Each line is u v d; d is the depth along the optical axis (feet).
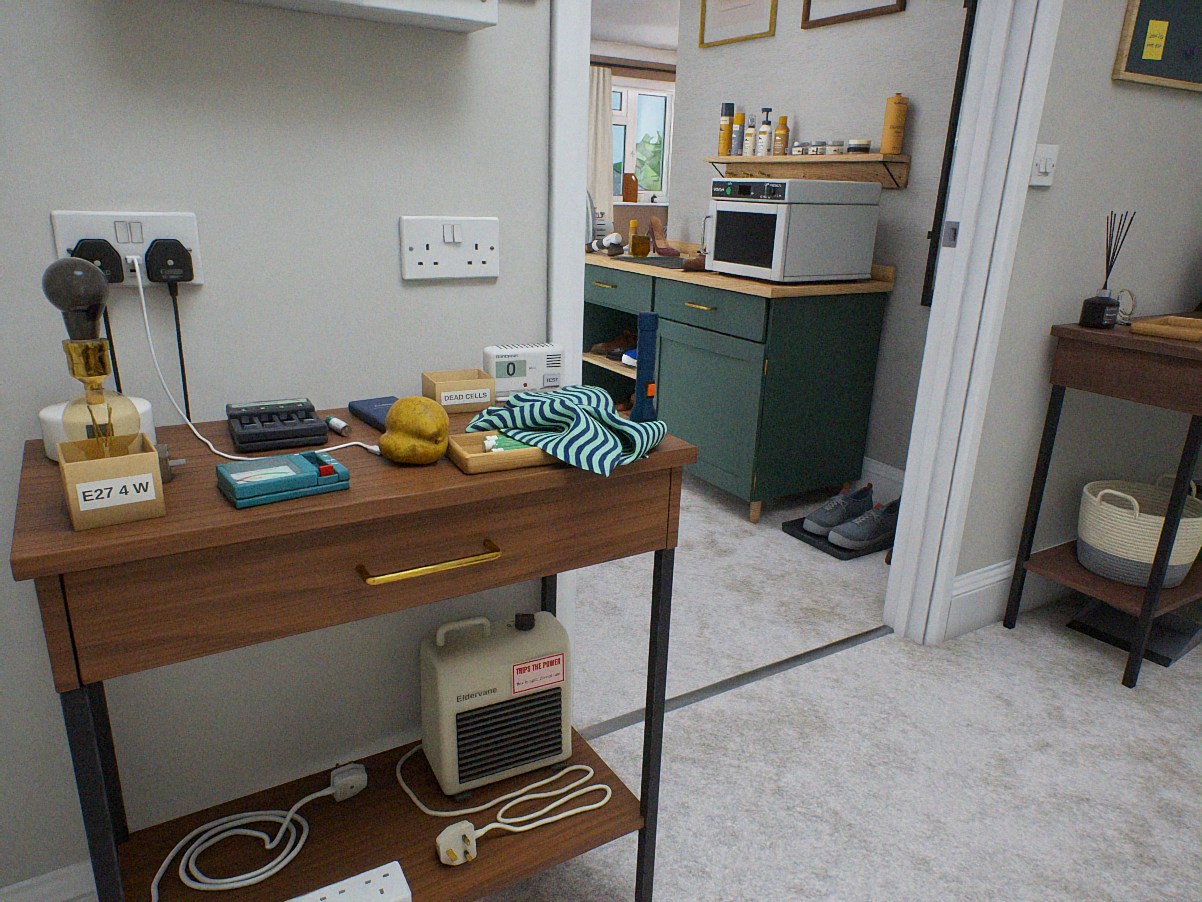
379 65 3.502
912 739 5.745
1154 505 7.122
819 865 4.648
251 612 2.644
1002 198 5.833
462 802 4.017
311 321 3.652
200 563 2.518
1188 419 8.288
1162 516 7.091
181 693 3.824
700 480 10.651
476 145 3.810
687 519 9.387
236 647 2.651
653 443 3.245
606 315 12.273
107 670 2.468
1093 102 6.069
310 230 3.544
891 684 6.376
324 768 4.325
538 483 3.022
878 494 9.827
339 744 4.331
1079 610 7.477
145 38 3.068
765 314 8.521
